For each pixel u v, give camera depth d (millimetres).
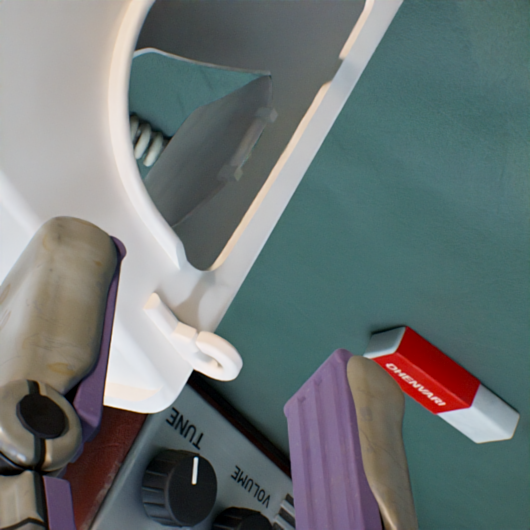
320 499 181
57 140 208
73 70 210
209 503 560
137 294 224
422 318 456
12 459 144
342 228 427
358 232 425
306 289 477
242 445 605
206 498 559
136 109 421
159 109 415
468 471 556
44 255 170
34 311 162
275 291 490
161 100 410
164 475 545
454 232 398
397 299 452
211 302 240
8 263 219
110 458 557
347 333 493
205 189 270
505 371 462
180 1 328
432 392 474
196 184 274
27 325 160
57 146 208
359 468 178
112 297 172
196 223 264
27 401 147
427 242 411
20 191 202
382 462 180
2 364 157
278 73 287
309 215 430
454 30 319
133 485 557
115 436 562
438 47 327
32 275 169
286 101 278
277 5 306
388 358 466
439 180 378
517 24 307
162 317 227
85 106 212
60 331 160
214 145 283
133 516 557
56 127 207
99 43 214
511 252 393
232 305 519
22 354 156
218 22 313
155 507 548
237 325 534
